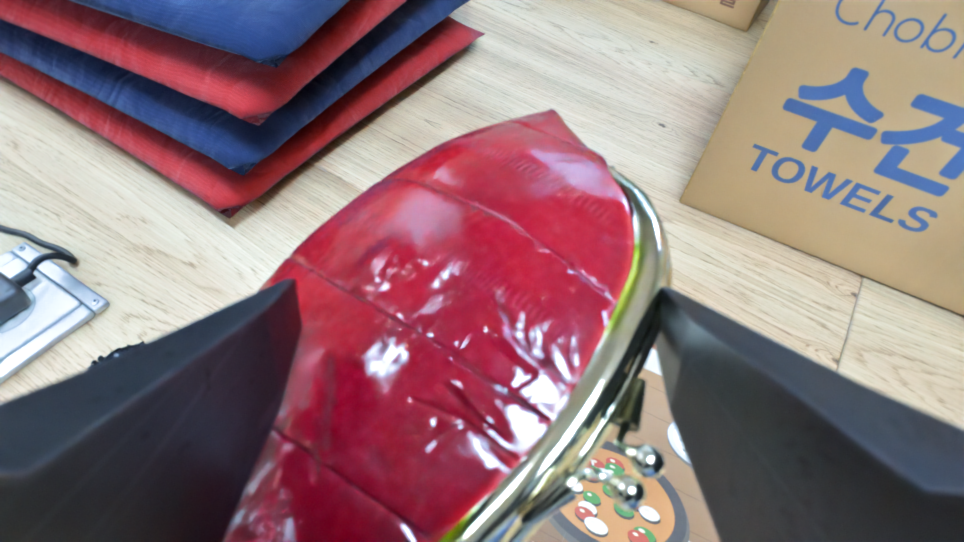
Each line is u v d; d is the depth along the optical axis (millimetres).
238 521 97
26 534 51
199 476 76
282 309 97
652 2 970
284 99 514
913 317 596
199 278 539
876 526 57
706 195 645
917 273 592
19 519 50
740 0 914
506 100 759
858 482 59
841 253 616
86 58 575
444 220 120
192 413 73
